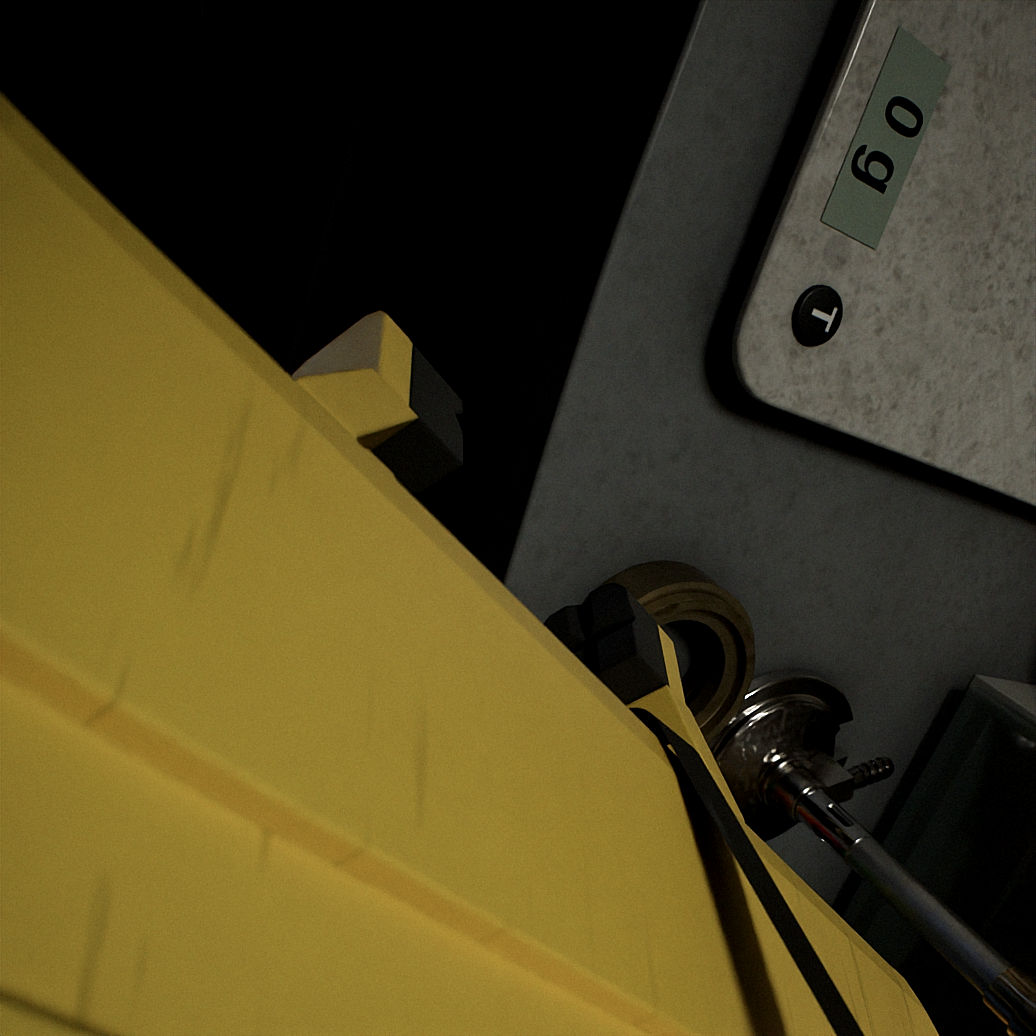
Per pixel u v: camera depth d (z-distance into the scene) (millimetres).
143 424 52
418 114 685
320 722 56
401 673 66
